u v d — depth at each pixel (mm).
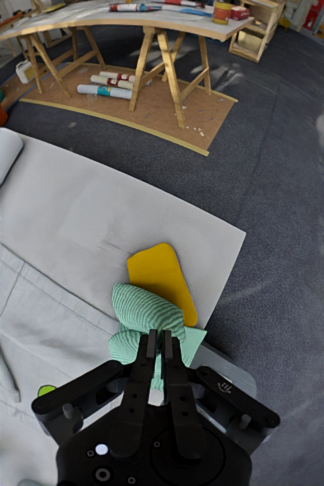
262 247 1053
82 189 308
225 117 1340
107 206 299
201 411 487
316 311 944
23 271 267
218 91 1450
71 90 1460
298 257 1037
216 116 1339
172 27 572
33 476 157
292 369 853
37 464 169
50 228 289
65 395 73
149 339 134
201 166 1195
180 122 1236
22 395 210
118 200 302
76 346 237
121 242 284
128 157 1209
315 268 1018
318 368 841
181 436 54
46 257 276
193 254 280
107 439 55
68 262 275
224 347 905
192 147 1237
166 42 718
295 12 2341
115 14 618
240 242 286
